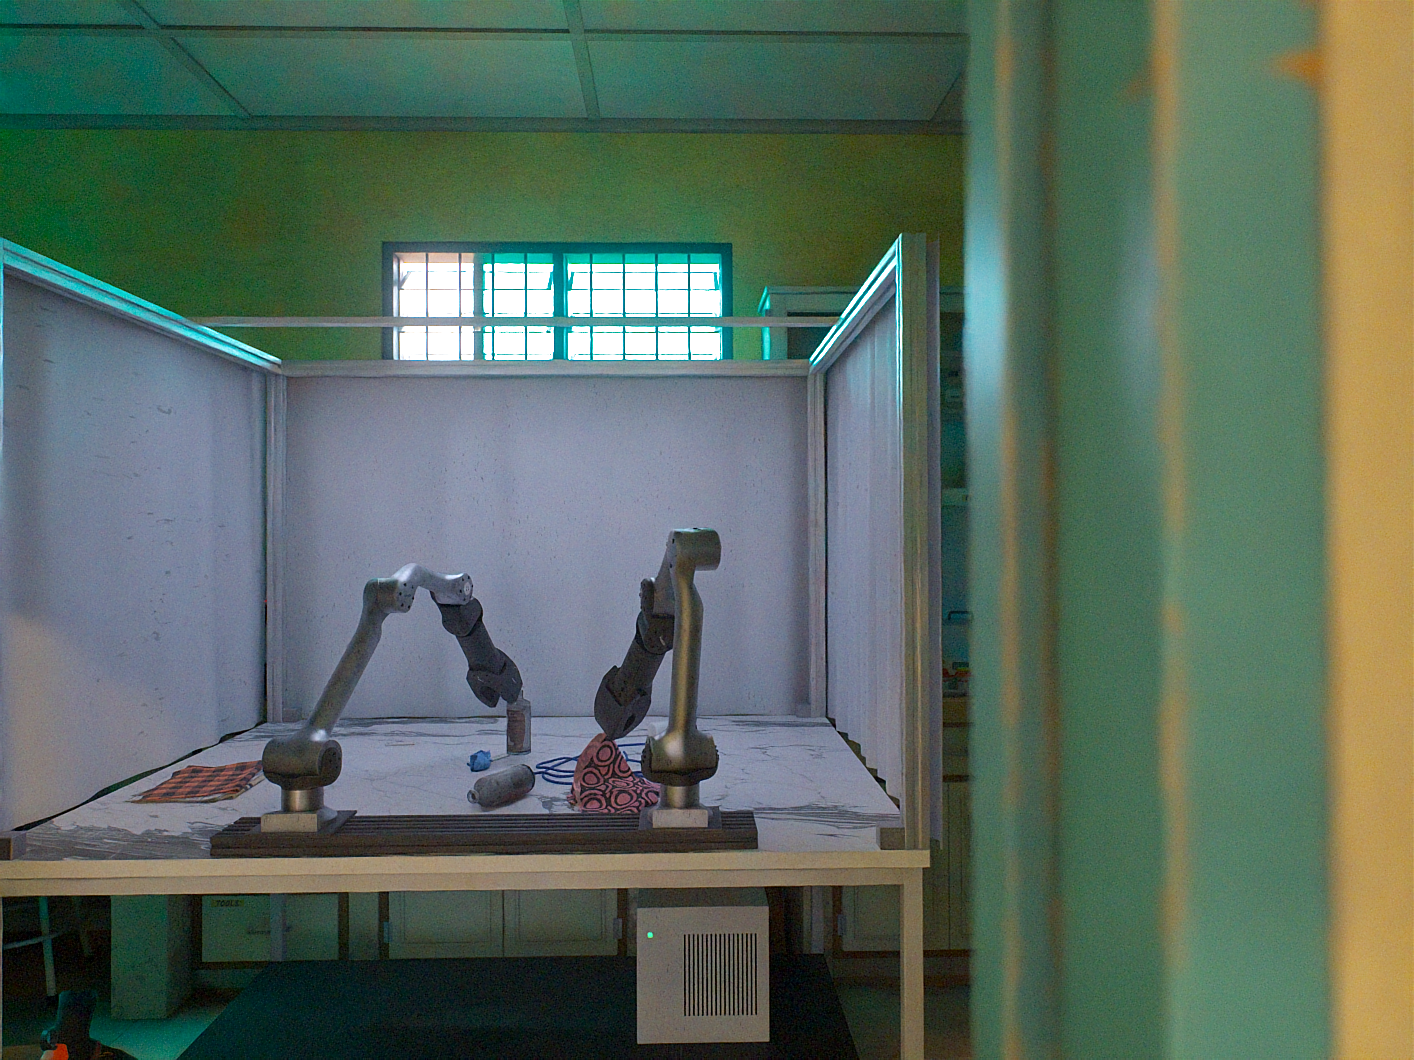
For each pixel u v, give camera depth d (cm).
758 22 284.6
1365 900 18.8
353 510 272.1
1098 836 21.3
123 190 347.1
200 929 292.3
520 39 291.2
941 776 156.4
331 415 272.3
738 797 187.8
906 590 156.3
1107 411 20.8
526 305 352.3
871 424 211.8
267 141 348.8
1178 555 18.3
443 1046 220.3
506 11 278.0
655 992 221.2
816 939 268.6
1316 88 18.5
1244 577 18.4
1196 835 18.3
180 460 225.0
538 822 161.8
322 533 271.7
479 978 254.1
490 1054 216.8
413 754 226.2
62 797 180.3
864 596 221.1
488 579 274.9
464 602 204.5
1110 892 20.8
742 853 155.3
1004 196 23.8
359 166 349.4
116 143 347.3
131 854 155.7
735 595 275.6
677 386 274.6
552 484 274.4
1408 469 18.9
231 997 293.0
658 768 158.0
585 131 351.0
